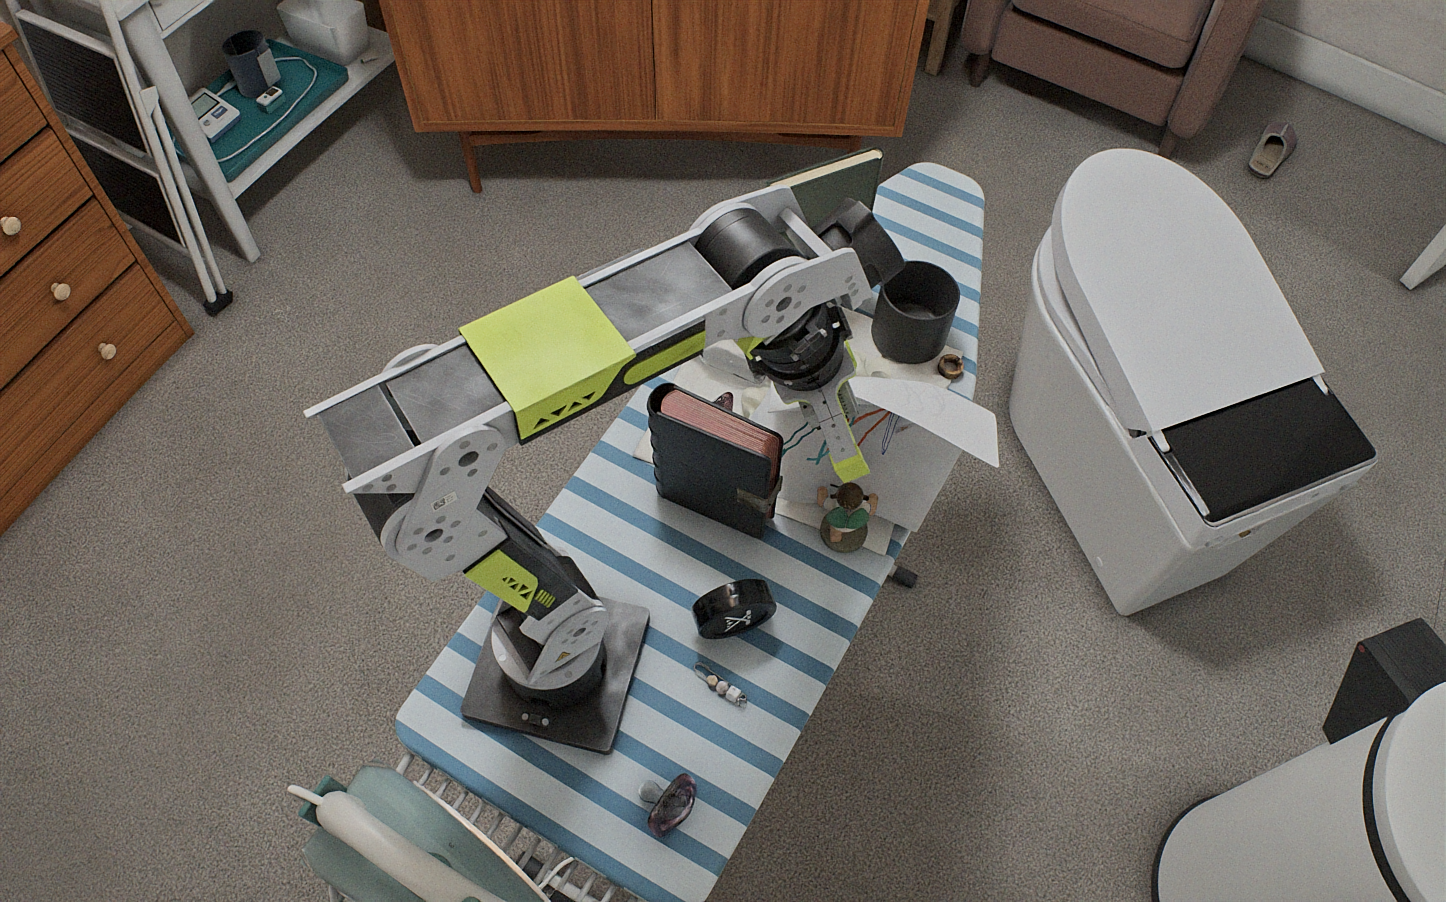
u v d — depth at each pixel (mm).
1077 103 2652
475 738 883
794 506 1011
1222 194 2485
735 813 854
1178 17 2192
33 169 1623
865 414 973
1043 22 2369
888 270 657
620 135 2261
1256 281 1640
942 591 1893
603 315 559
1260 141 2548
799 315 622
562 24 1938
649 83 2071
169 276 2274
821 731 1750
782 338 652
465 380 533
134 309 1989
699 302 573
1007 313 2250
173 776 1669
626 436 1052
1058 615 1870
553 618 760
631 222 2371
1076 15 2260
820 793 1692
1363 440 1527
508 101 2109
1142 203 1672
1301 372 1586
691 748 884
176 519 1937
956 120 2593
